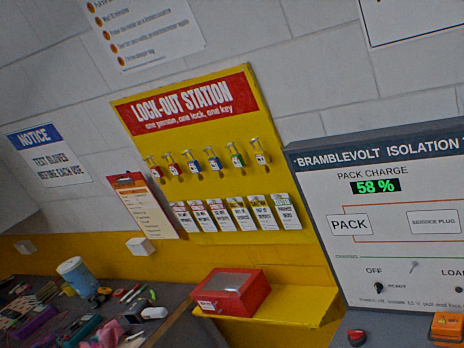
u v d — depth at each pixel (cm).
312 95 118.0
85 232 217.2
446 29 94.6
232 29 115.2
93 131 164.9
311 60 111.8
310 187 124.4
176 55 127.4
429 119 109.1
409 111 109.9
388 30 99.5
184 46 124.4
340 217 127.1
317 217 130.8
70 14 133.8
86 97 154.5
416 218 116.3
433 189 108.6
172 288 201.8
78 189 194.7
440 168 104.1
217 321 220.6
